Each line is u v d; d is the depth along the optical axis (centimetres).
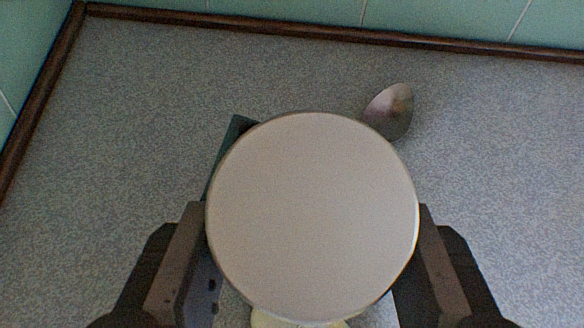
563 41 49.6
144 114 42.5
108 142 40.6
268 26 48.4
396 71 48.1
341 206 9.1
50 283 33.7
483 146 43.7
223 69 46.3
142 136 41.2
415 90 46.8
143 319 7.7
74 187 38.0
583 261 38.1
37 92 41.1
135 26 48.5
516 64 50.1
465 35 49.6
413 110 43.5
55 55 43.6
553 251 38.4
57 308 32.8
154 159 40.0
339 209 9.1
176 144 41.1
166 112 42.9
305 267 9.0
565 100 47.8
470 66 49.3
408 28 49.2
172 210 37.6
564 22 47.7
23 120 39.4
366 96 45.9
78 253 35.1
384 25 49.1
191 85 44.8
